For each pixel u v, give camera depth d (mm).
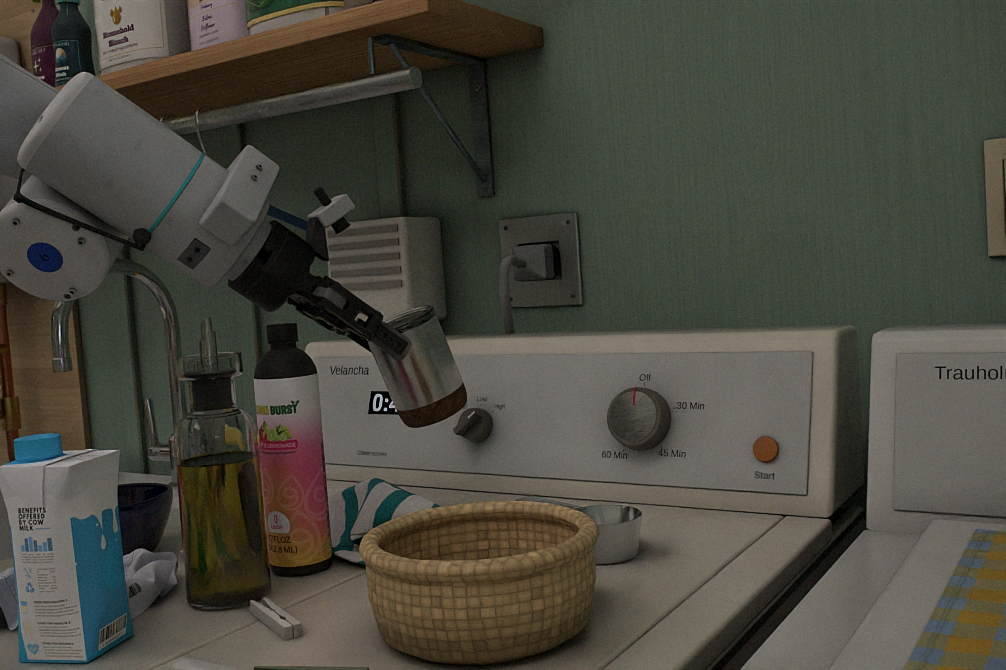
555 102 1226
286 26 1135
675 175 1150
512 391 1100
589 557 641
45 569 651
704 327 1148
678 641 628
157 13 1388
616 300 1206
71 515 654
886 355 868
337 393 1239
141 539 891
